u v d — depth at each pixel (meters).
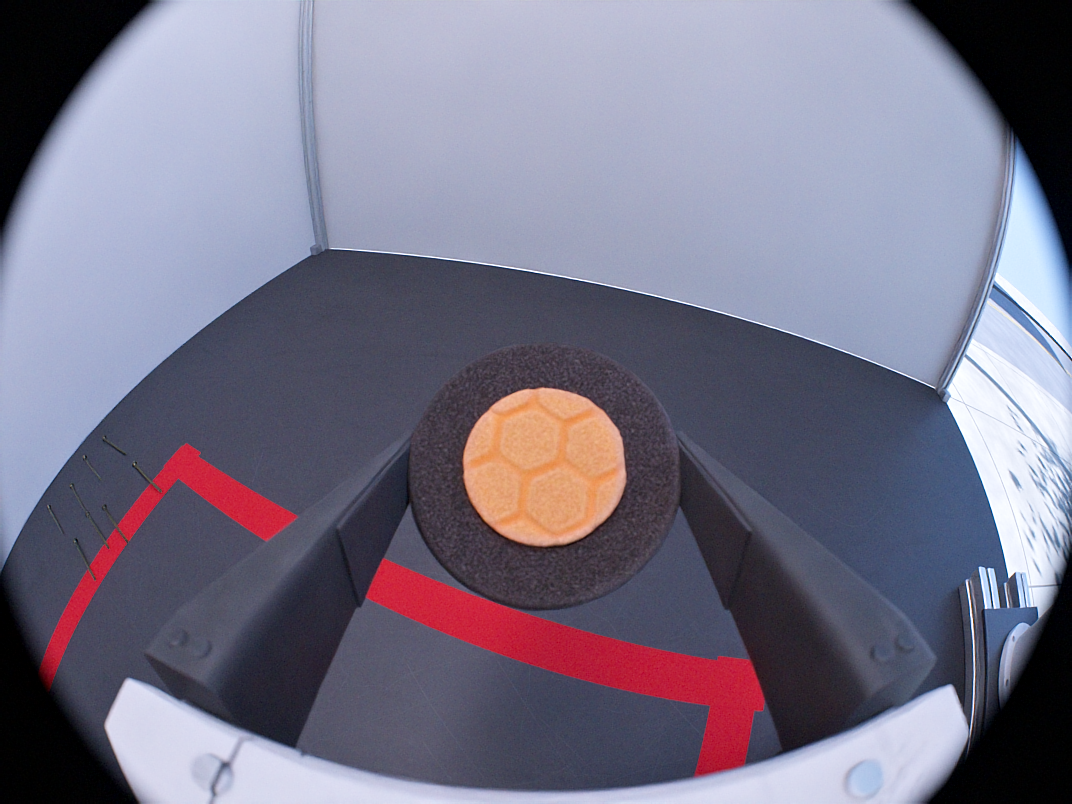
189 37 0.278
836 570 0.063
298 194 0.696
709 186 0.527
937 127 0.286
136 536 0.287
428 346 0.534
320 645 0.073
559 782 0.195
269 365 0.500
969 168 0.288
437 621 0.280
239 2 0.312
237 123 0.481
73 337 0.322
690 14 0.362
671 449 0.137
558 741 0.217
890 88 0.296
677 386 0.492
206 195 0.492
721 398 0.479
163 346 0.504
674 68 0.430
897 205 0.408
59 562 0.226
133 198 0.355
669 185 0.548
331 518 0.089
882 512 0.347
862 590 0.055
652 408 0.142
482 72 0.511
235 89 0.435
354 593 0.093
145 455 0.366
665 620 0.284
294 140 0.623
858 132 0.373
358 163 0.670
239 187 0.552
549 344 0.152
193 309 0.548
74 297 0.307
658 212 0.580
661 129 0.498
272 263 0.698
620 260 0.651
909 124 0.315
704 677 0.247
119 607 0.225
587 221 0.628
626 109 0.494
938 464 0.396
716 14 0.348
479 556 0.127
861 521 0.341
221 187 0.515
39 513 0.257
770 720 0.213
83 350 0.346
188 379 0.475
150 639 0.216
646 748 0.211
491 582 0.124
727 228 0.556
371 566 0.103
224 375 0.483
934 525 0.324
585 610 0.292
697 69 0.419
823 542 0.327
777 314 0.606
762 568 0.076
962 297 0.421
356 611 0.279
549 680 0.251
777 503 0.364
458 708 0.232
